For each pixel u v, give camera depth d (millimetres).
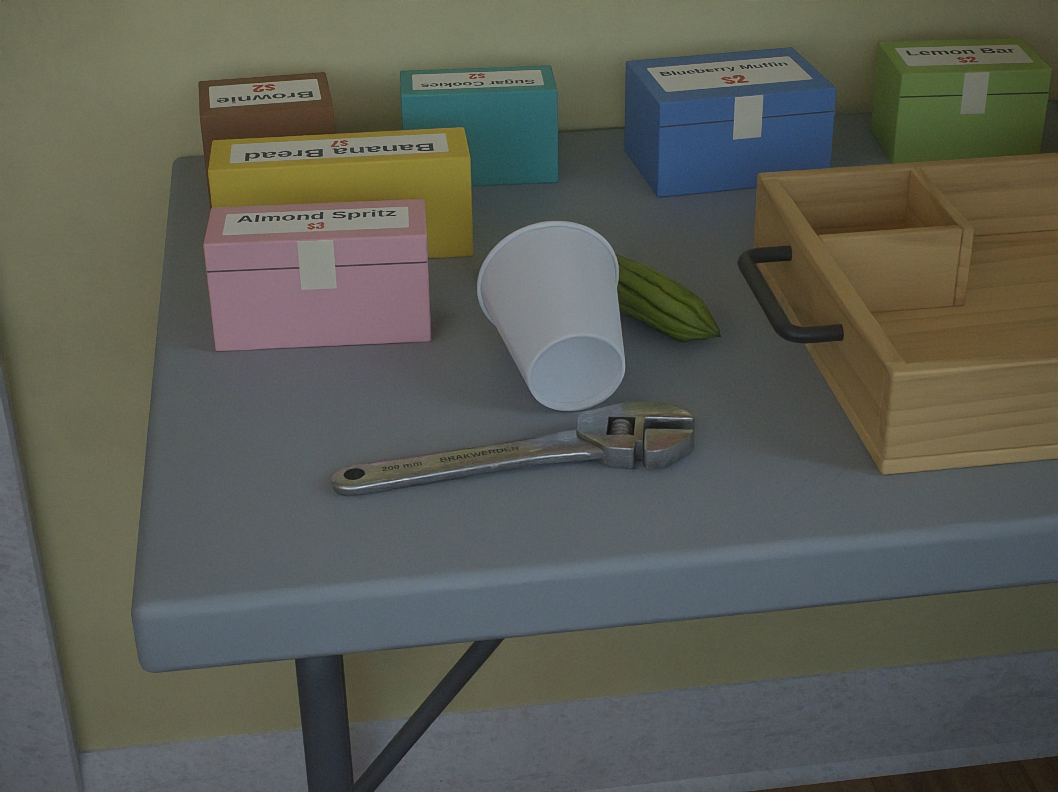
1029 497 934
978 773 1814
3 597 1552
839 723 1777
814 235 1075
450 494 944
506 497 940
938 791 1792
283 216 1086
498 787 1754
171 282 1177
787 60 1331
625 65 1402
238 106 1258
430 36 1366
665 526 914
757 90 1273
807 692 1755
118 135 1370
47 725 1624
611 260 1060
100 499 1534
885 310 1102
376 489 943
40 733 1632
